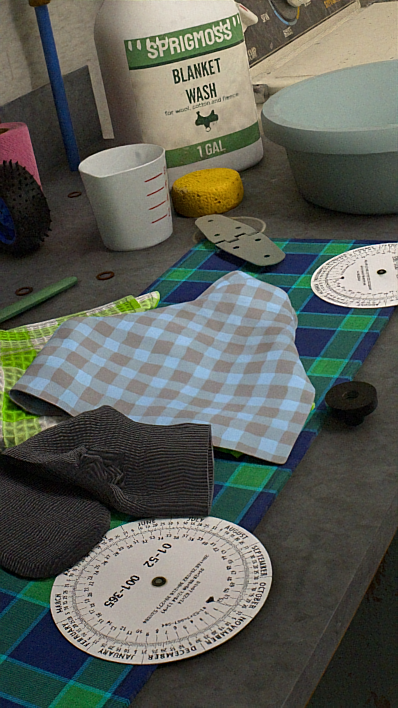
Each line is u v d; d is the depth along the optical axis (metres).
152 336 0.596
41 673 0.350
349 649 0.643
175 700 0.332
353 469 0.475
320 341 0.611
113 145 1.181
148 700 0.334
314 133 0.791
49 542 0.431
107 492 0.457
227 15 0.959
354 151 0.772
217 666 0.349
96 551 0.431
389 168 0.786
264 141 1.088
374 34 1.380
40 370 0.545
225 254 0.781
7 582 0.414
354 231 0.791
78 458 0.463
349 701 0.665
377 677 0.641
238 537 0.428
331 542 0.420
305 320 0.644
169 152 0.955
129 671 0.347
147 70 0.934
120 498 0.455
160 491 0.460
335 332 0.620
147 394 0.547
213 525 0.440
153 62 0.932
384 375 0.563
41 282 0.795
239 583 0.393
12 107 1.062
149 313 0.623
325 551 0.414
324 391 0.550
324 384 0.558
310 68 1.236
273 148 1.057
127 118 0.967
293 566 0.407
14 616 0.389
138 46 0.929
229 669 0.347
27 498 0.471
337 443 0.502
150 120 0.948
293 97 0.941
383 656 0.630
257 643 0.360
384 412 0.523
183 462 0.469
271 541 0.428
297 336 0.624
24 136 0.922
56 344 0.572
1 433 0.522
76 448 0.479
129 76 0.943
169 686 0.341
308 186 0.850
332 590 0.386
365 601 0.619
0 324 0.723
